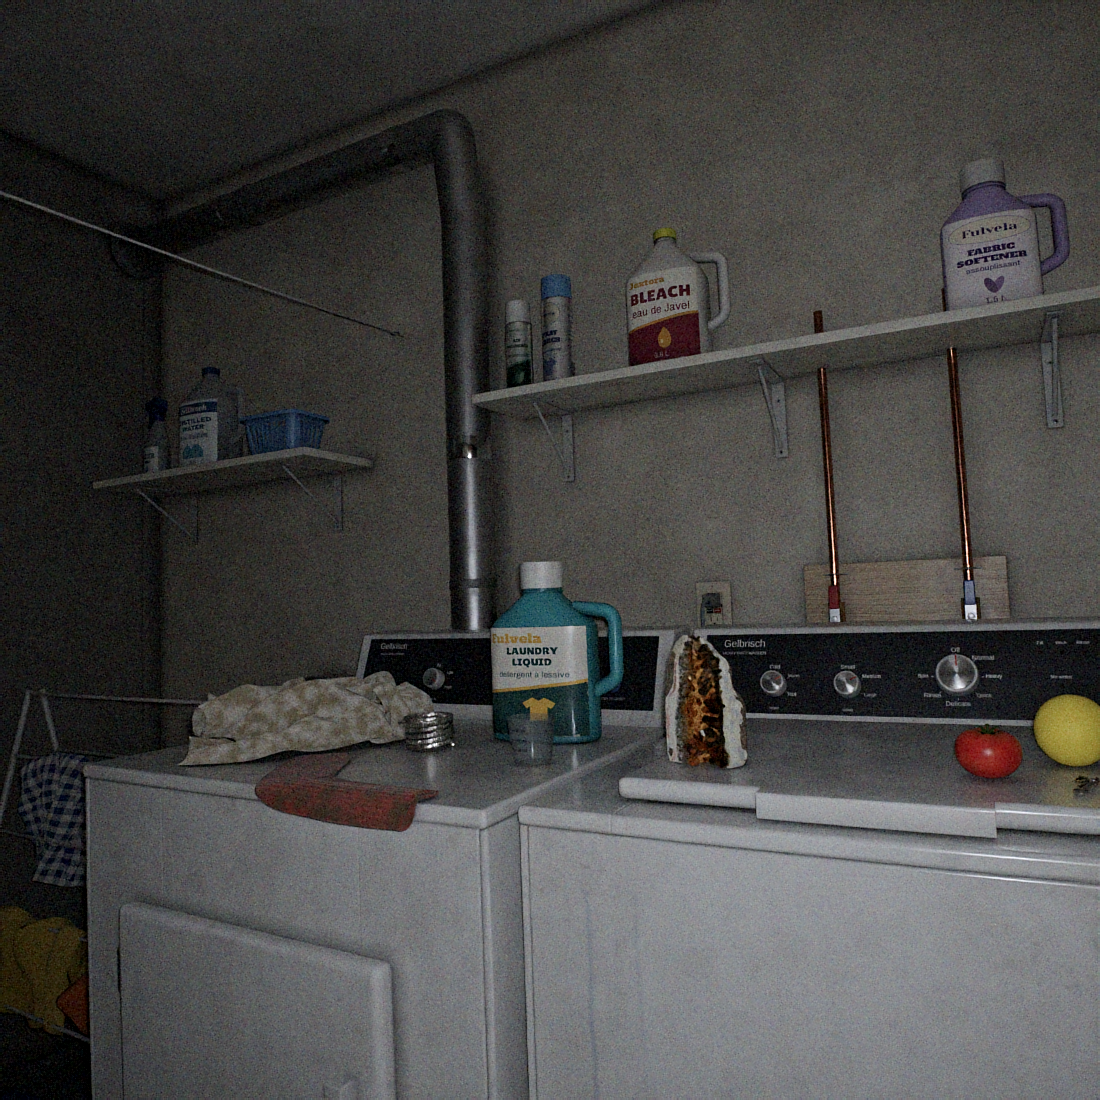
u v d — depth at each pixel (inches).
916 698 45.76
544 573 48.62
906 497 57.33
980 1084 24.93
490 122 75.94
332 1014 34.28
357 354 82.37
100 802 44.60
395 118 81.55
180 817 41.37
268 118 82.56
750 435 62.87
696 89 66.27
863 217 59.56
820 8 61.69
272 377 88.05
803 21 62.28
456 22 69.78
